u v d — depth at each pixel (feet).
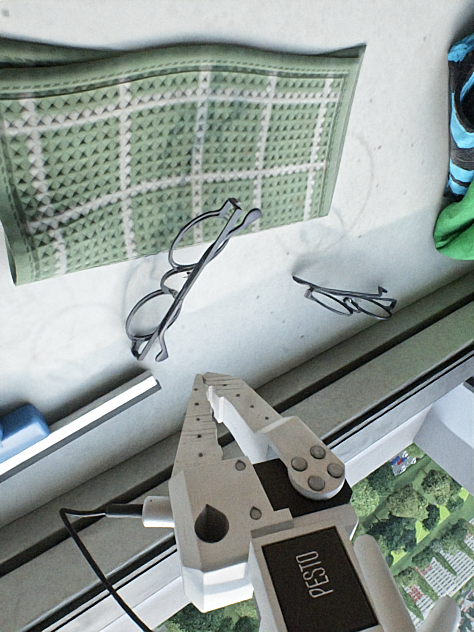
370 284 1.516
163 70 0.767
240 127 0.910
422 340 1.611
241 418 0.669
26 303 0.872
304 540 0.453
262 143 0.961
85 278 0.913
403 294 1.679
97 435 1.181
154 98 0.784
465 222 1.471
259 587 0.439
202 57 0.792
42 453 1.051
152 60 0.749
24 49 0.653
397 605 0.226
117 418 1.188
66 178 0.774
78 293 0.923
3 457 0.966
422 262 1.628
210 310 1.161
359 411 1.395
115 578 1.094
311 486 0.541
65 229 0.788
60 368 1.000
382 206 1.322
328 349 1.599
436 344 1.592
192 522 0.513
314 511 0.547
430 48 1.091
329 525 0.467
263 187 1.027
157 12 0.726
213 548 0.490
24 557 1.147
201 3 0.754
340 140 1.076
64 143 0.744
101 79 0.723
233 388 0.722
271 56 0.862
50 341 0.948
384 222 1.370
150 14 0.722
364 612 0.403
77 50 0.689
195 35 0.777
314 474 0.556
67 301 0.919
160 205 0.907
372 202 1.287
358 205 1.260
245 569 0.497
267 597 0.410
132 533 1.148
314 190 1.119
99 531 1.157
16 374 0.946
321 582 0.422
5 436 0.943
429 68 1.125
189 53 0.776
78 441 1.154
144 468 1.283
